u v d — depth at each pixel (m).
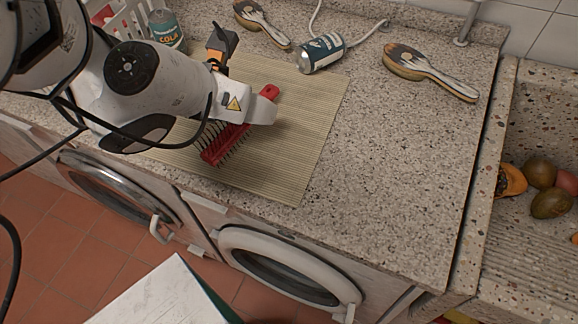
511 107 0.899
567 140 0.906
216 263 1.534
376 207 0.657
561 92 0.812
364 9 0.925
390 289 0.840
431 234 0.624
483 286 0.593
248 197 0.683
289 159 0.719
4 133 1.250
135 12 0.802
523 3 0.771
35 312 1.472
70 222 1.678
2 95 0.869
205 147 0.747
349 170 0.701
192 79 0.490
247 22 0.919
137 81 0.430
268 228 0.866
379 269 0.617
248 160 0.723
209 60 0.563
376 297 0.942
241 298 1.452
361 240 0.626
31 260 1.591
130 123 0.480
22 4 0.244
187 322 0.630
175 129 0.777
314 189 0.684
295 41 0.909
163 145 0.416
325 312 1.406
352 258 0.630
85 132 0.792
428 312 0.756
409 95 0.793
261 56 0.882
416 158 0.707
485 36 0.847
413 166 0.698
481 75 0.811
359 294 0.938
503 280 0.641
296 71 0.848
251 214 0.675
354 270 0.841
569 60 0.825
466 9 0.832
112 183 1.029
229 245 0.975
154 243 1.599
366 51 0.875
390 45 0.830
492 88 0.837
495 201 0.990
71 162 1.053
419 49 0.867
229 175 0.708
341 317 1.295
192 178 0.713
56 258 1.589
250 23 0.916
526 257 0.747
